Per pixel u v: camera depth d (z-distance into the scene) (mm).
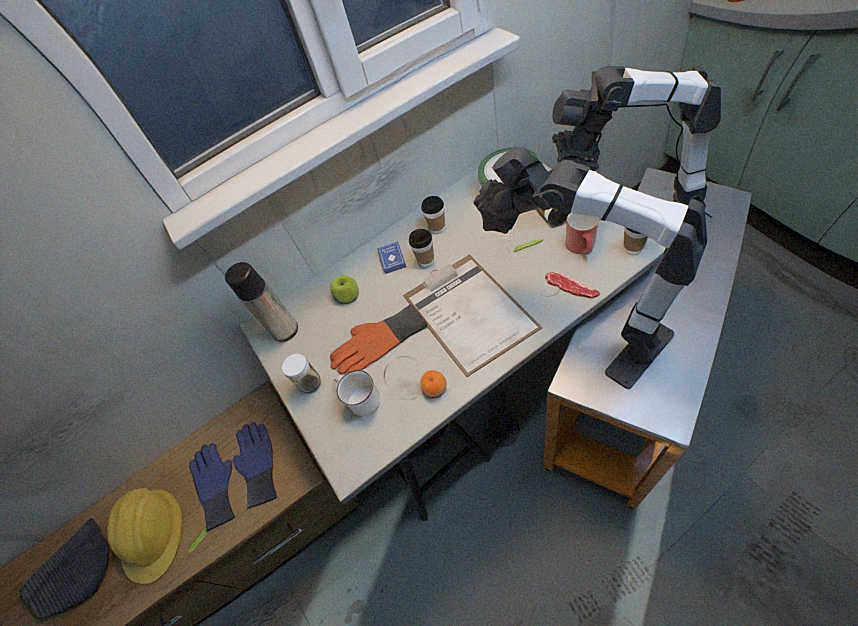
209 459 1460
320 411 1164
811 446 1539
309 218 1278
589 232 1195
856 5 1369
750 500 1493
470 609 1501
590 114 1024
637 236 1163
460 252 1355
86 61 765
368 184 1321
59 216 898
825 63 1450
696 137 1074
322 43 995
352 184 1289
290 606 1604
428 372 1111
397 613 1534
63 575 1314
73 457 1302
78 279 1005
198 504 1402
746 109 1693
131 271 1077
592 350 1189
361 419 1130
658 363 1137
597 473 1512
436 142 1368
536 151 1657
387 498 1747
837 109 1483
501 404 1552
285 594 1630
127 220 997
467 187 1496
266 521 1336
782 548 1402
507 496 1670
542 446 1740
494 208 982
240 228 1177
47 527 1412
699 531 1482
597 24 1423
